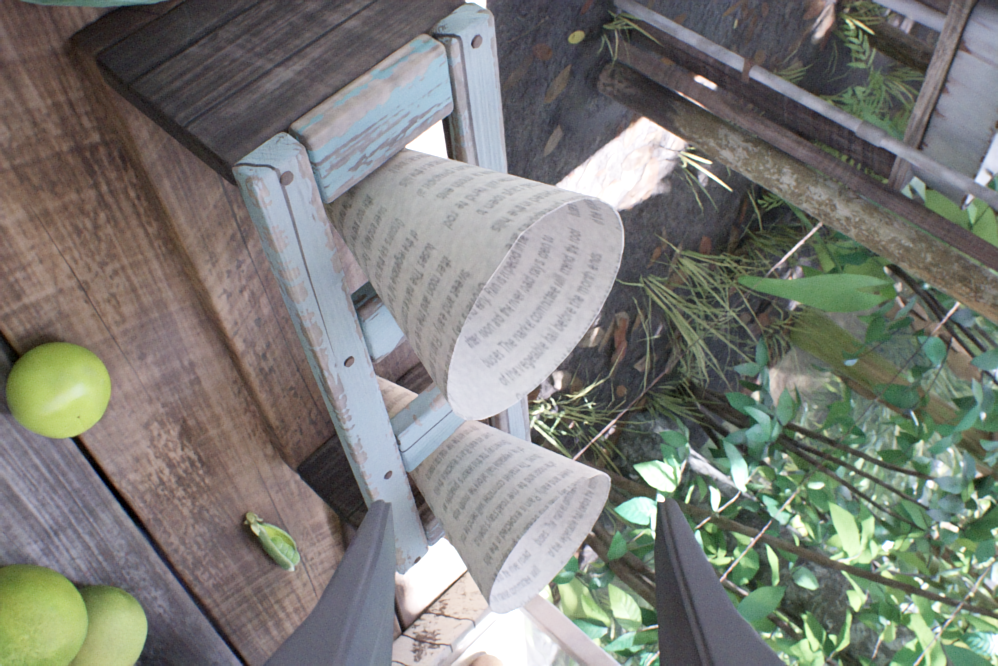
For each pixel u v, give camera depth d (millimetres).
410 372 594
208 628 629
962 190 1873
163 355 460
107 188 384
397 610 850
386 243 323
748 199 3295
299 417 540
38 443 433
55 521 469
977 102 1738
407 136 329
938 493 5654
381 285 329
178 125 307
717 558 2984
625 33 2261
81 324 413
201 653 641
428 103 328
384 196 329
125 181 389
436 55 318
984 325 5067
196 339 471
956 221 3302
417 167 331
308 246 323
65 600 445
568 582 2535
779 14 2805
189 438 508
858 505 3085
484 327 366
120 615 491
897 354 4597
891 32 3168
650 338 3252
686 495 3318
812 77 3229
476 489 464
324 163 307
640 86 2227
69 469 456
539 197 303
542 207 297
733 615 136
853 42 3319
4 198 354
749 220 3379
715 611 137
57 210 373
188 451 514
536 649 3555
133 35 333
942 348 3050
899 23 3514
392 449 443
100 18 342
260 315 468
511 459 471
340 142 307
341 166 314
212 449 528
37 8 323
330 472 561
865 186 1964
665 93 2204
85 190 377
